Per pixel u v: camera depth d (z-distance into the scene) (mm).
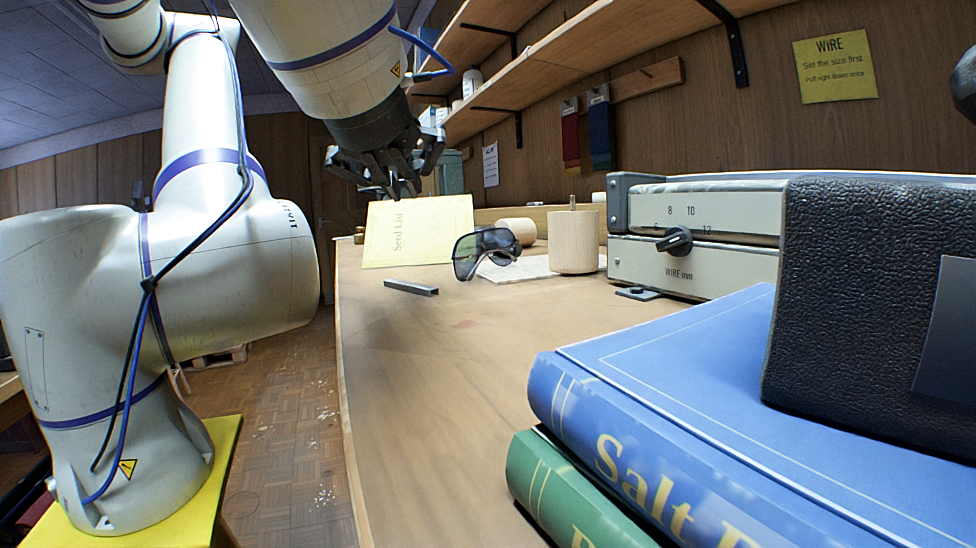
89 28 904
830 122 354
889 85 242
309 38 143
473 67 1225
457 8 1575
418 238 607
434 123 1595
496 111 1163
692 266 267
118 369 166
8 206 1535
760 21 404
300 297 313
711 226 245
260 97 3317
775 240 197
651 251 307
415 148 930
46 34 721
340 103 197
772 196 193
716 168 579
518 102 1082
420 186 375
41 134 1647
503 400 152
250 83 2962
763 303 112
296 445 1279
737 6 399
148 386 197
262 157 3492
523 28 1077
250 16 121
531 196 1214
